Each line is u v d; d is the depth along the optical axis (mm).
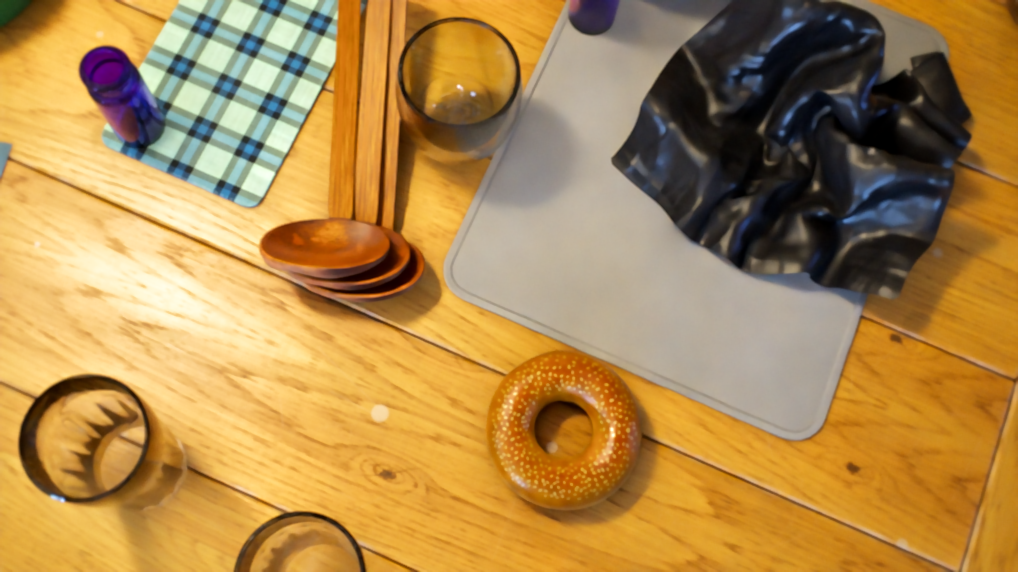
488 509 731
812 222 774
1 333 749
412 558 719
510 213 788
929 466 753
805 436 753
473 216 786
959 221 806
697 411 756
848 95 739
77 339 750
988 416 765
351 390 749
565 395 729
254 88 805
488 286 772
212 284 765
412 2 835
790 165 788
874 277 755
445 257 779
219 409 741
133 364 747
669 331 769
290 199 786
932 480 750
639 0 843
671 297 776
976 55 846
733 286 781
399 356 757
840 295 783
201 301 762
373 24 781
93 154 788
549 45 828
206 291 764
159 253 770
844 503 743
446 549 722
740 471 746
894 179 739
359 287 731
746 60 775
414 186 793
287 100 804
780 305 778
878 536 739
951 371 773
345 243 750
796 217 774
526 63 825
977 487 751
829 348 771
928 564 734
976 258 798
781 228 789
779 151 799
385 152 776
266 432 738
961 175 816
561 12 837
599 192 796
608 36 833
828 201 782
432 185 794
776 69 783
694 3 844
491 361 759
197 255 771
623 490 738
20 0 806
